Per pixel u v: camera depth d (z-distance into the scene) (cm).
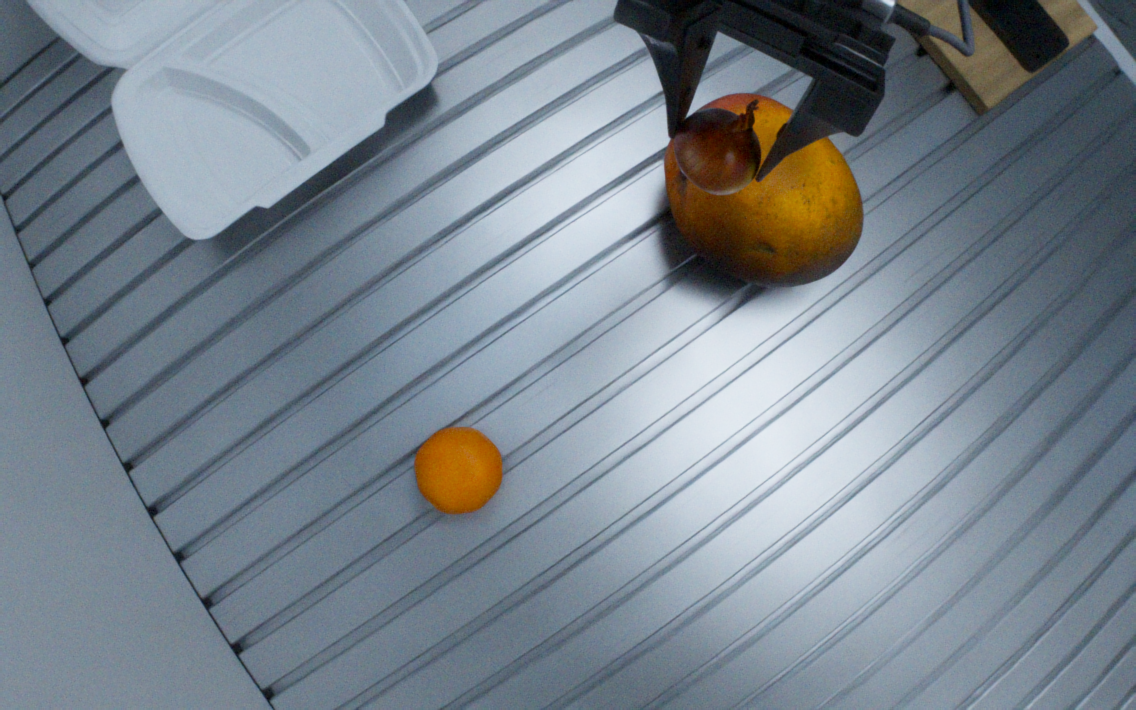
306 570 48.3
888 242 52.7
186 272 51.2
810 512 49.6
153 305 50.8
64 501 39.3
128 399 50.1
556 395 50.5
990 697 47.6
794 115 26.0
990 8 53.3
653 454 50.0
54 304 50.7
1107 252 54.4
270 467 49.3
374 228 53.2
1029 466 50.6
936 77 55.0
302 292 51.2
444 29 54.6
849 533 49.4
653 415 50.4
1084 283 52.9
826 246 43.3
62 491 39.7
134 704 33.6
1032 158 54.2
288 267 51.4
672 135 33.2
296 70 53.5
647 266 51.9
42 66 53.9
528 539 49.0
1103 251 53.2
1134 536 49.7
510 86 53.9
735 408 50.6
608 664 47.8
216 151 52.4
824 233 42.6
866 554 49.2
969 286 52.3
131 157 48.9
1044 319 53.1
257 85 53.2
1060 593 48.8
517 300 51.4
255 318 50.8
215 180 52.1
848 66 21.0
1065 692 47.6
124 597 39.3
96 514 41.9
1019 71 53.5
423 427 49.9
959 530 50.3
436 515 50.2
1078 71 55.8
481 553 49.9
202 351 51.6
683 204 45.3
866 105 20.9
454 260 51.7
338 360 50.5
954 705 47.5
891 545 49.3
